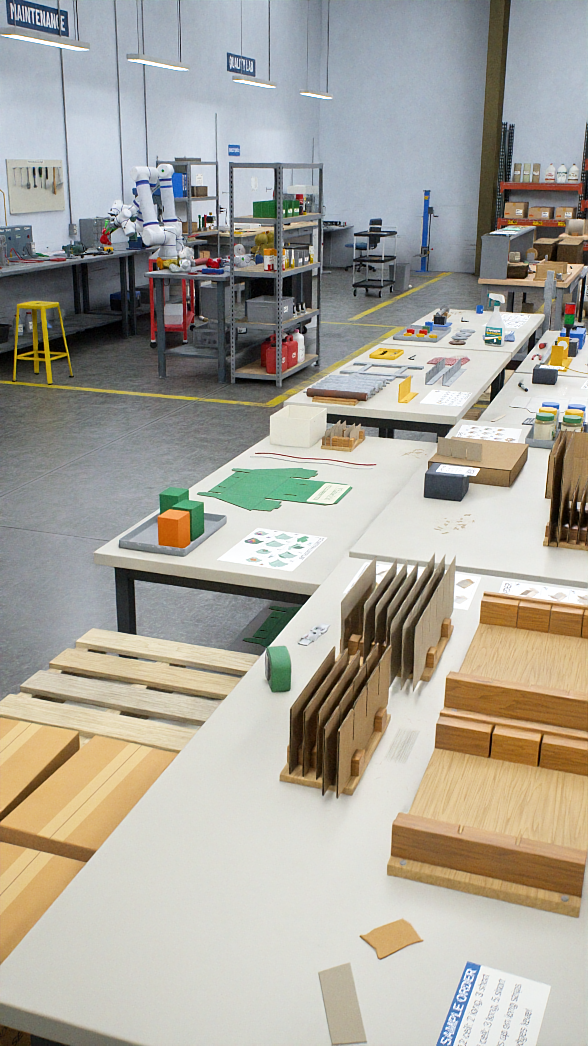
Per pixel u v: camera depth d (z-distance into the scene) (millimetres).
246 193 15560
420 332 5783
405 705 1841
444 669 1973
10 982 1211
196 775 1624
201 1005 1182
